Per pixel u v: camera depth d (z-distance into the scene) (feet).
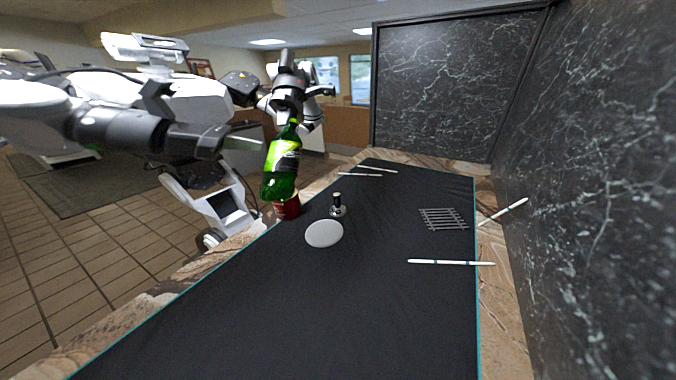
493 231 1.884
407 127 3.707
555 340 0.890
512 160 2.195
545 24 2.261
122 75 0.829
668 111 0.680
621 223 0.735
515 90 2.647
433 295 1.317
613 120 0.913
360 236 1.810
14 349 2.569
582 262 0.862
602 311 0.714
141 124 0.877
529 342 1.061
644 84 0.804
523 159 1.879
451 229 1.903
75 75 1.367
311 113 2.134
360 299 1.290
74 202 5.563
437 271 1.483
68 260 3.827
